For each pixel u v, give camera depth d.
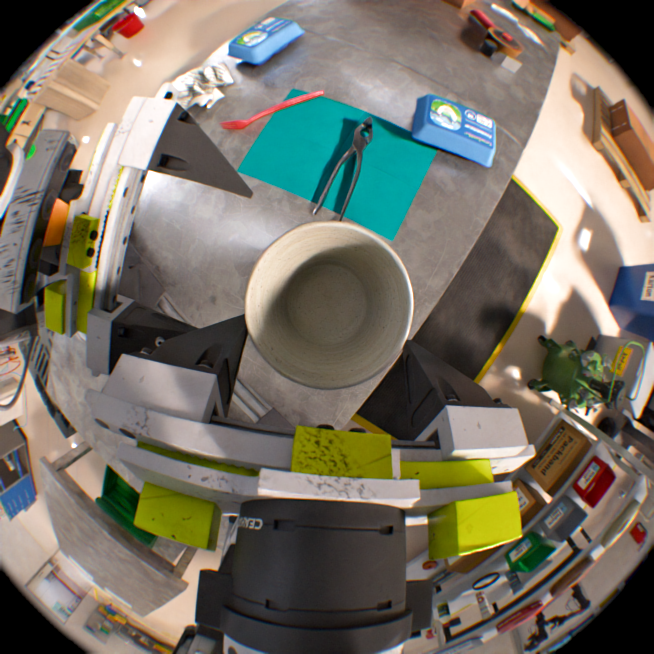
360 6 0.358
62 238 0.112
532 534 0.799
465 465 0.098
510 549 0.843
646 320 0.755
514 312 1.200
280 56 0.409
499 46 0.314
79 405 0.567
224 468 0.085
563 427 1.077
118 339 0.156
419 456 0.101
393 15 0.358
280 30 0.335
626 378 0.786
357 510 0.068
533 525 0.823
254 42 0.344
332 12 0.370
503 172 0.416
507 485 0.083
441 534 0.075
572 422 1.196
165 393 0.091
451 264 0.453
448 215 0.441
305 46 0.400
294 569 0.054
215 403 0.106
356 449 0.078
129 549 0.610
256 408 0.483
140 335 0.165
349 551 0.059
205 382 0.098
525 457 0.104
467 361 1.253
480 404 0.114
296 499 0.070
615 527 0.356
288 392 0.506
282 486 0.067
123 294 0.459
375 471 0.074
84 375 0.549
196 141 0.124
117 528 0.677
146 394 0.089
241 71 0.420
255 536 0.065
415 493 0.070
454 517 0.072
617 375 0.868
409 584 0.064
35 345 1.312
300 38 0.396
